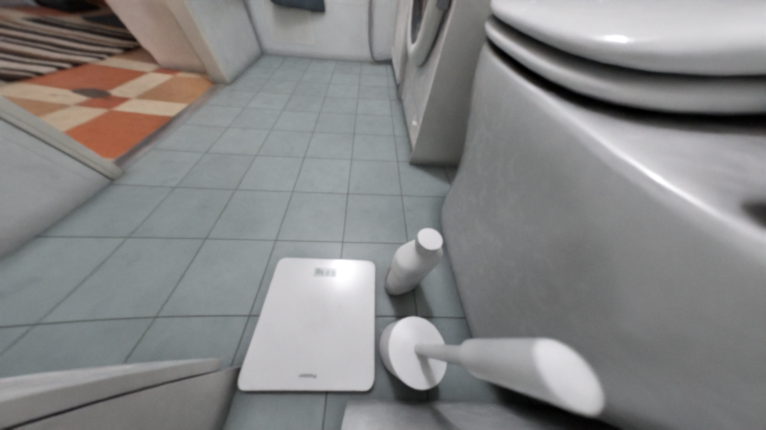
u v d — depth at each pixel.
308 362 0.359
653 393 0.148
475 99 0.325
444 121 0.613
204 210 0.581
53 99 0.876
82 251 0.493
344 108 1.018
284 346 0.372
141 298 0.434
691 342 0.119
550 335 0.224
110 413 0.188
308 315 0.405
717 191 0.113
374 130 0.902
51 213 0.531
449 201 0.522
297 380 0.344
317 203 0.619
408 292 0.466
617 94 0.158
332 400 0.349
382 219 0.594
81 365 0.371
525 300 0.254
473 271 0.394
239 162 0.719
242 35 1.225
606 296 0.151
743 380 0.110
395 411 0.294
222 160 0.721
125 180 0.636
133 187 0.621
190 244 0.514
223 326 0.407
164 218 0.558
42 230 0.521
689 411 0.135
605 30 0.157
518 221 0.241
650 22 0.146
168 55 1.117
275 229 0.554
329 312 0.410
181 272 0.470
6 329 0.403
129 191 0.610
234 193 0.627
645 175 0.123
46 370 0.369
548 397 0.082
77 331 0.400
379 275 0.488
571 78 0.174
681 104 0.148
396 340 0.289
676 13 0.149
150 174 0.658
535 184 0.201
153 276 0.462
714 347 0.113
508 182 0.251
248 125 0.872
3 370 0.371
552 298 0.206
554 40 0.183
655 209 0.120
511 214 0.254
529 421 0.281
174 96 0.984
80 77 1.010
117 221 0.546
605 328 0.160
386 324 0.423
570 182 0.163
